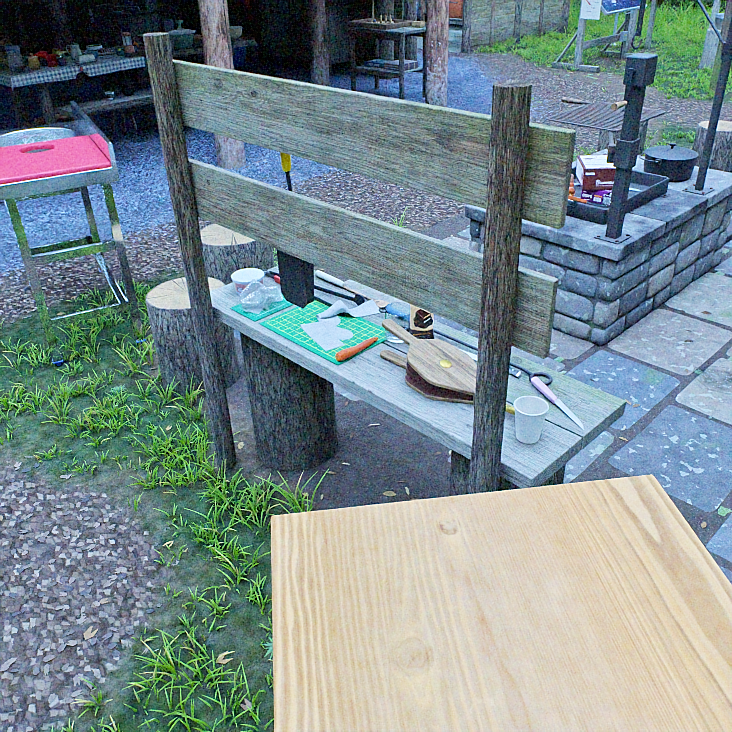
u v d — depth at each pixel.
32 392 3.110
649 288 3.444
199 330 2.326
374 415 2.890
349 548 1.065
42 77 5.779
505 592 0.987
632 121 2.831
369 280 1.706
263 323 2.229
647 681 0.867
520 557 1.041
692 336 3.351
